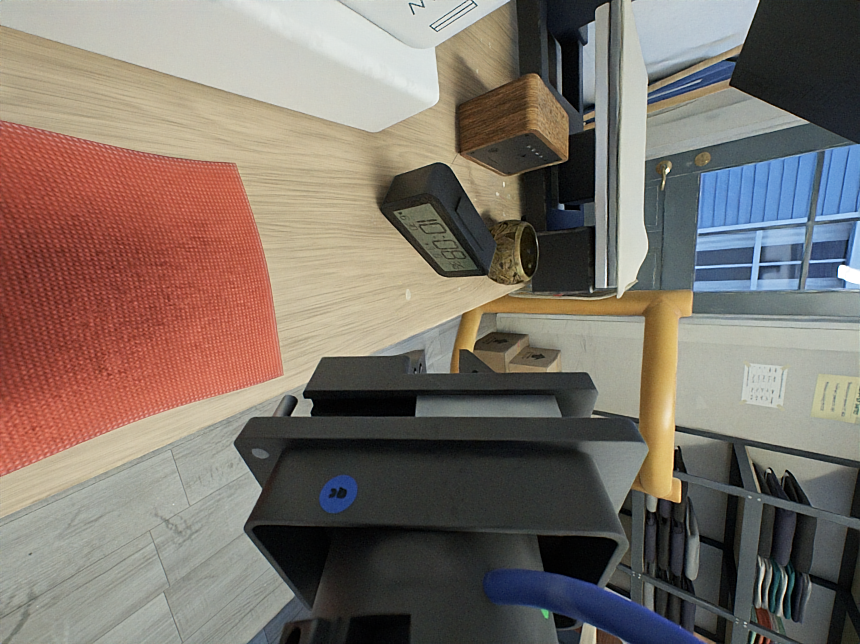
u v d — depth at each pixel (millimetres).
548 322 2112
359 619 60
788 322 1464
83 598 729
